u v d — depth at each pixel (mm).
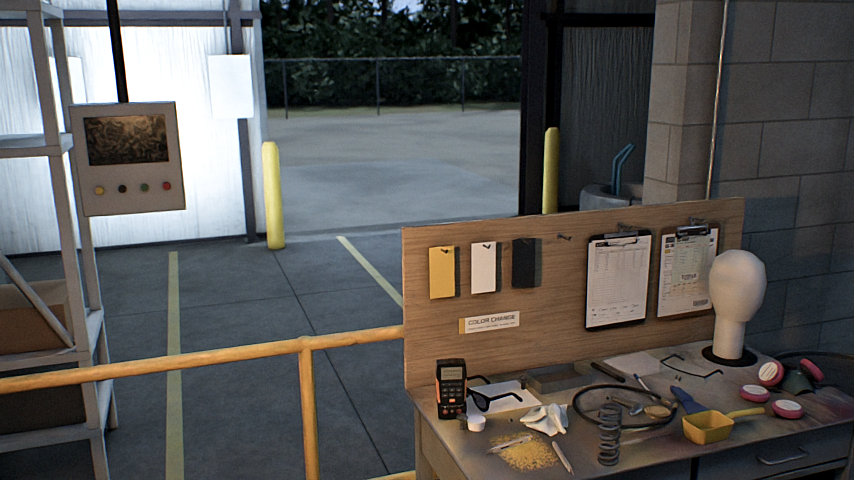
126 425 3762
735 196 2562
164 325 5169
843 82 2594
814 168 2649
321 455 3453
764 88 2487
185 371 4403
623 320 2309
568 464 1710
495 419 1952
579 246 2205
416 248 2030
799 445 1928
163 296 5802
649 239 2266
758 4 2395
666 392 2095
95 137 2813
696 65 2375
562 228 2169
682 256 2325
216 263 6718
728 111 2462
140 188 2917
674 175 2478
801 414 1920
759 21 2413
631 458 1754
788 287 2753
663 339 2402
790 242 2700
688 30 2341
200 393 4110
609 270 2245
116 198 2897
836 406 1999
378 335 2143
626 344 2357
